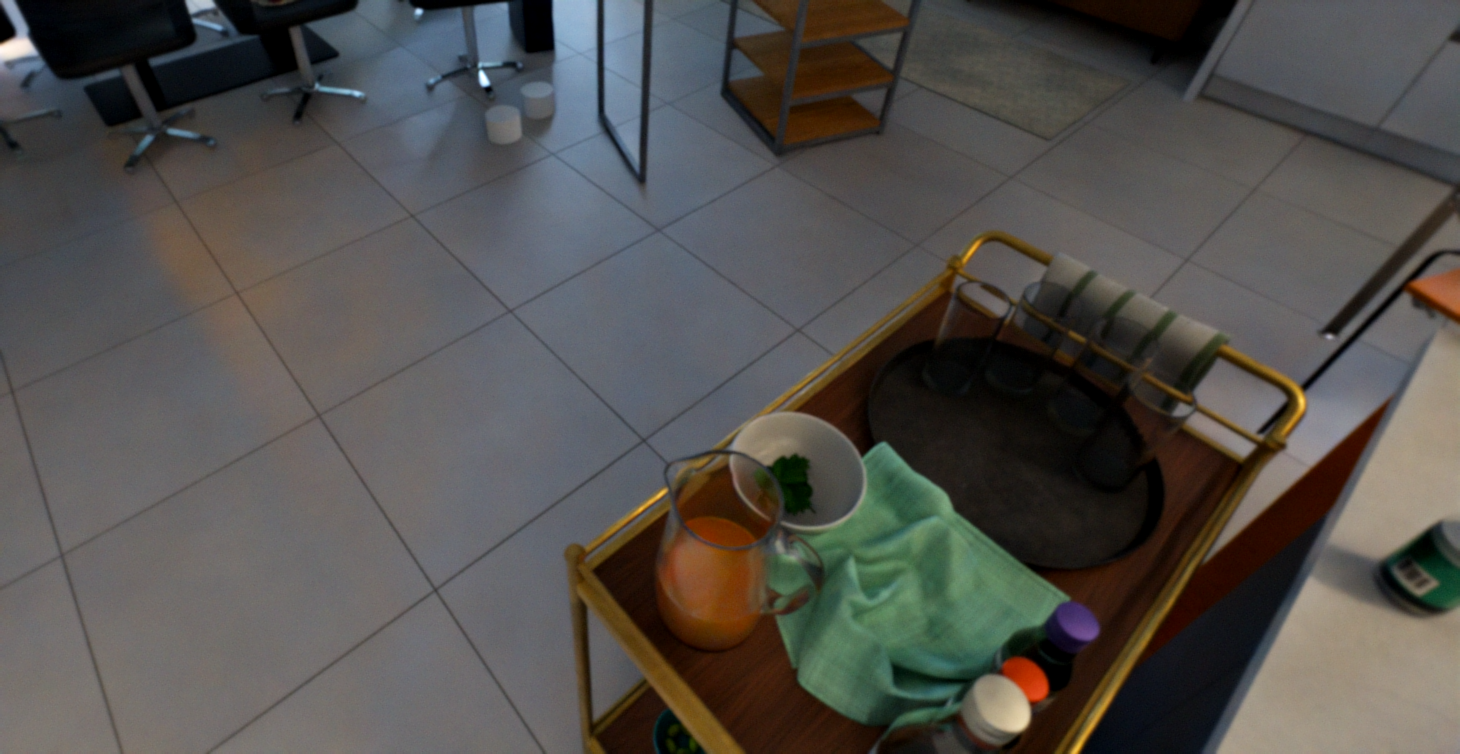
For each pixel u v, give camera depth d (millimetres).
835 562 800
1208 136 2964
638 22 3743
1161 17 3266
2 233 2492
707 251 2439
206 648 1512
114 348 2114
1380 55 2690
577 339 2148
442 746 1385
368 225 2533
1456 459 778
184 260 2395
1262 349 2126
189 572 1630
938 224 2547
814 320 2208
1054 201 2645
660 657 708
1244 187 2709
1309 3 2775
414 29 3675
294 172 2763
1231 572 1310
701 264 2391
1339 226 2542
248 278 2334
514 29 3611
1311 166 2809
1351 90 2789
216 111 3086
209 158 2829
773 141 2883
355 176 2746
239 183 2710
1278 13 2854
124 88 3198
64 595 1591
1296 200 2651
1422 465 772
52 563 1643
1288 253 2437
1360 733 589
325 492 1778
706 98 3180
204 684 1462
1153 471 896
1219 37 2993
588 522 1723
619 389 2013
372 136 2949
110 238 2475
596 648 1516
